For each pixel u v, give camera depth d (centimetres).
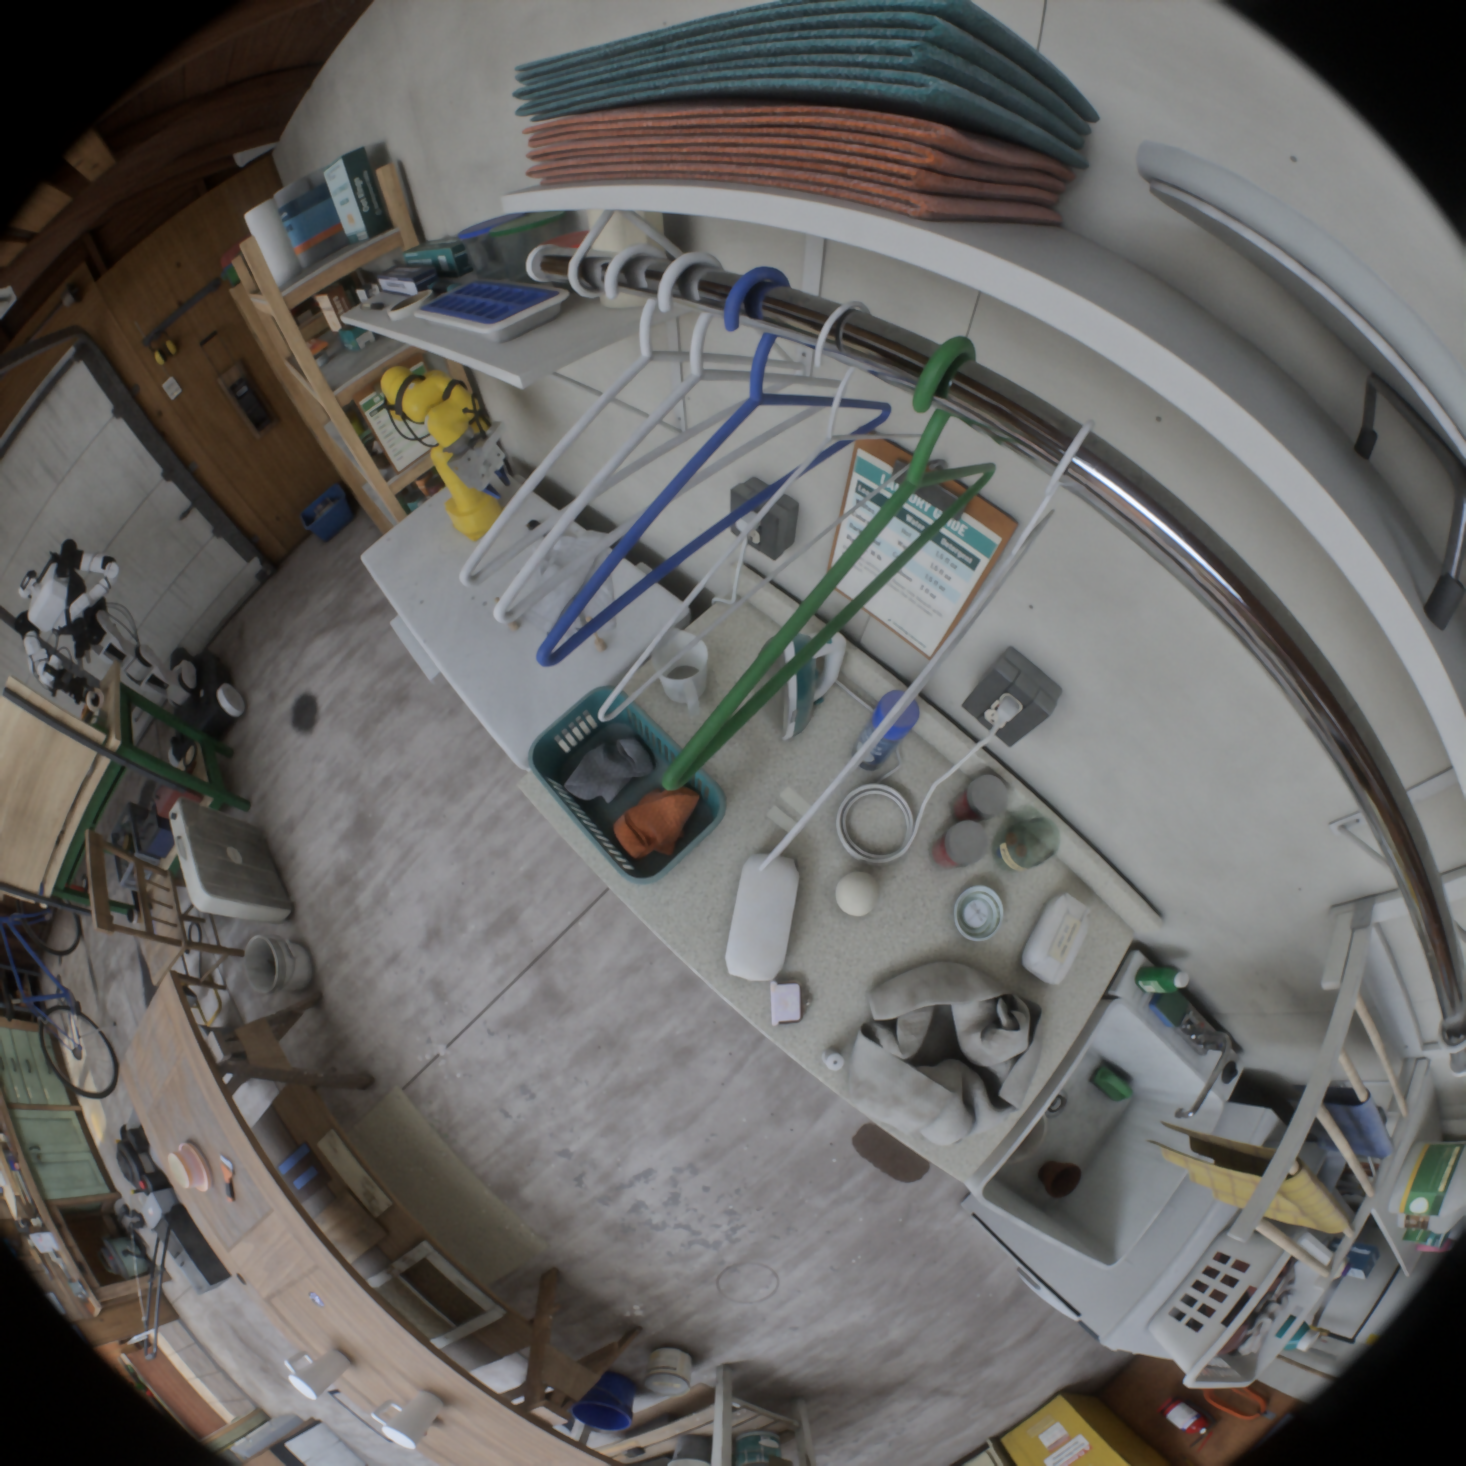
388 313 56.0
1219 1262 30.5
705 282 22.0
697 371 29.8
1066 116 9.2
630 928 162.7
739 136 13.4
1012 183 14.8
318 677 202.0
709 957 77.4
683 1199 125.2
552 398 99.3
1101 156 12.9
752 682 27.1
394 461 115.4
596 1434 63.2
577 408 96.0
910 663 83.8
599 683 101.8
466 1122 132.8
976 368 17.5
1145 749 54.6
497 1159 127.9
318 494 232.5
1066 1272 59.5
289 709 195.6
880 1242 115.5
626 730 91.9
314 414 139.4
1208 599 15.3
